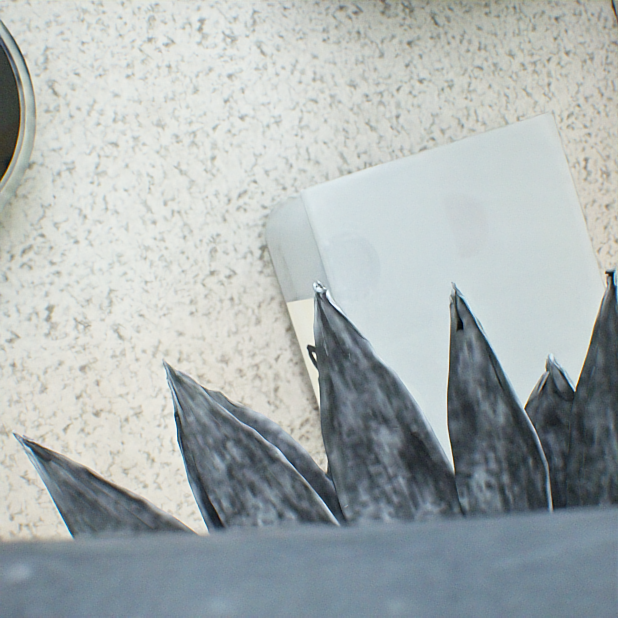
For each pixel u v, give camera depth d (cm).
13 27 36.9
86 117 38.0
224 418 17.5
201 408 17.5
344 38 43.1
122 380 38.0
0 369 36.0
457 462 17.3
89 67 38.1
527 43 47.6
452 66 45.5
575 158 48.4
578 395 16.0
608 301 15.3
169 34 39.6
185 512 38.7
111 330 37.9
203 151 40.0
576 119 48.6
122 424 37.9
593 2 49.7
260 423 17.9
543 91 47.8
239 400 40.0
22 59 34.3
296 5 42.2
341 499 17.8
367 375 17.6
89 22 38.2
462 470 17.3
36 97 37.2
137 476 38.0
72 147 37.7
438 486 17.7
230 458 17.6
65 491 16.8
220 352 39.8
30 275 36.7
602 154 49.2
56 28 37.6
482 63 46.3
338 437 17.8
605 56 49.8
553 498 17.0
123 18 38.8
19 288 36.5
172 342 38.9
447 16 45.6
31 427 36.3
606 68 49.7
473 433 17.2
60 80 37.6
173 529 17.3
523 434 16.8
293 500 17.8
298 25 42.2
